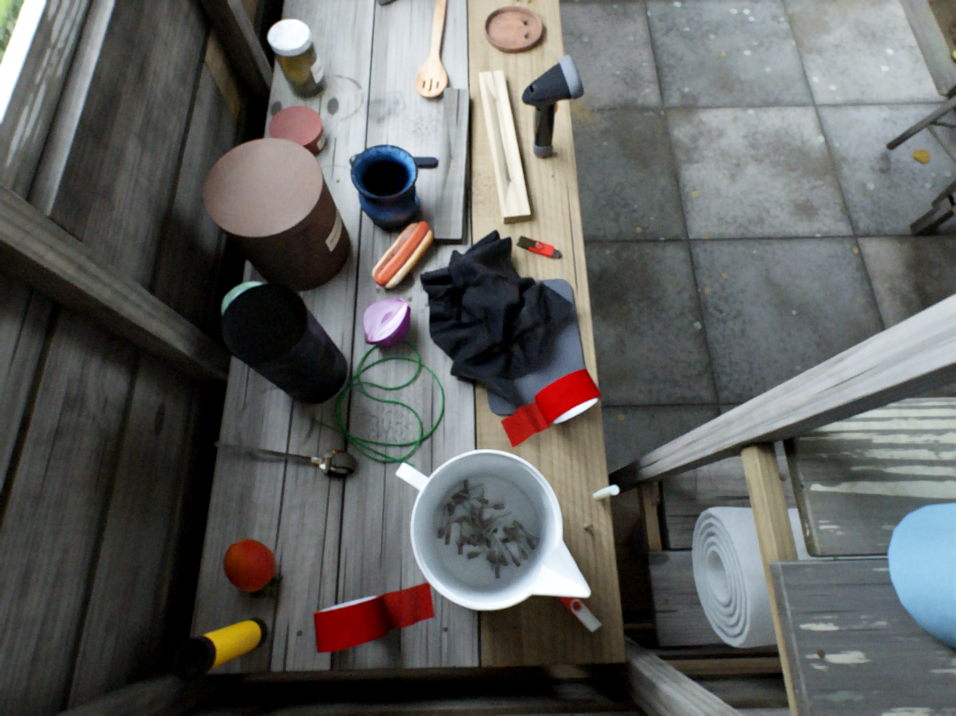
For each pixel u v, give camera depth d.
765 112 2.058
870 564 0.446
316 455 0.756
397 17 1.054
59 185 0.486
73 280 0.500
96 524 0.593
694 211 1.902
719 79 2.117
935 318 0.287
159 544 0.706
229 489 0.740
